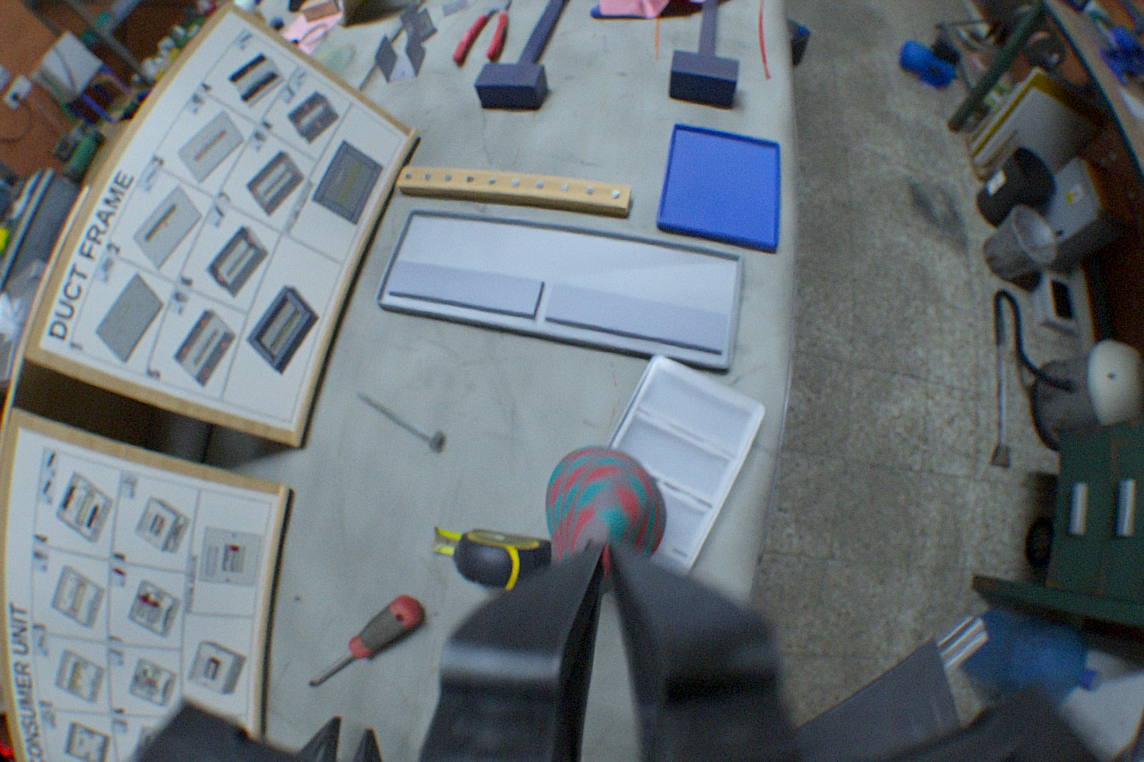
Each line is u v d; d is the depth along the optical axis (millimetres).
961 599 978
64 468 231
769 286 451
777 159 480
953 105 1473
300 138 420
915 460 1121
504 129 542
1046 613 893
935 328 1220
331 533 422
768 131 508
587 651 94
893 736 278
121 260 278
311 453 448
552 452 427
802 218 1364
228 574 364
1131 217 830
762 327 440
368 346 475
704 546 390
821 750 286
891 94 1502
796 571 1083
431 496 425
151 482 306
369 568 409
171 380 329
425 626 389
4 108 718
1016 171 1048
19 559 176
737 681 54
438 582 401
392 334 476
